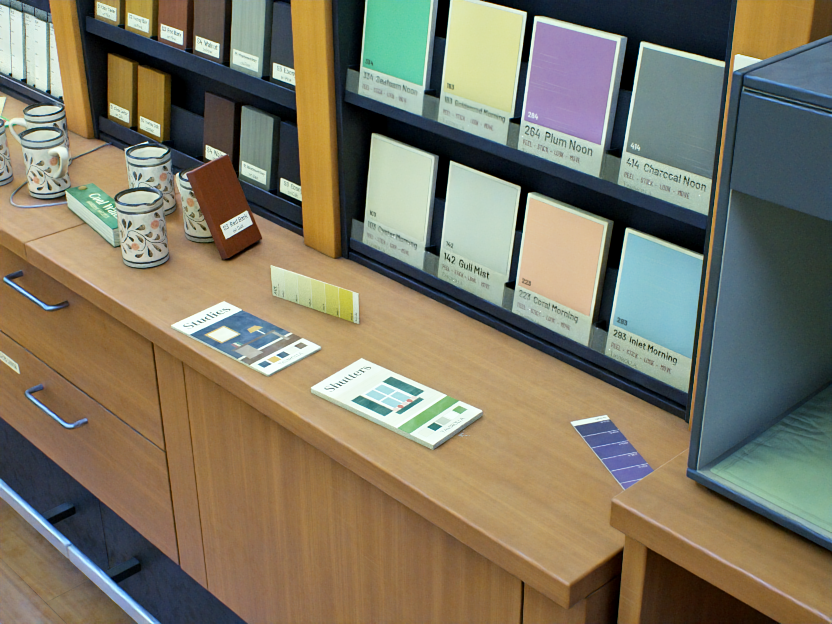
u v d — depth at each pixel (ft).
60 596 8.187
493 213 5.910
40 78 8.722
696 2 4.863
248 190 7.165
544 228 5.644
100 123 8.209
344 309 6.028
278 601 6.246
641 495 4.196
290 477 5.735
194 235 6.819
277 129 6.979
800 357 4.422
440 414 5.260
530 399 5.406
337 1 5.986
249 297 6.265
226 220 6.630
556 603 4.592
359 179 6.491
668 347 5.306
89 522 8.094
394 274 6.393
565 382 5.527
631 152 5.099
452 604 5.097
